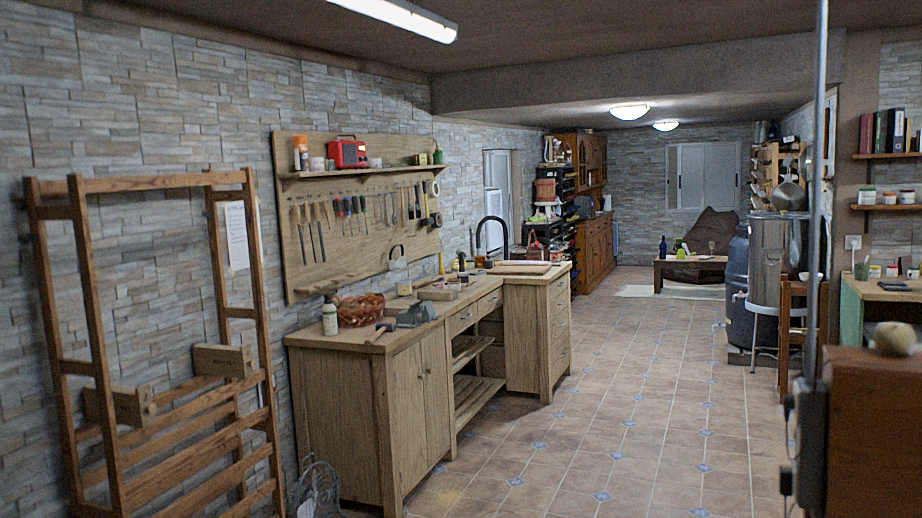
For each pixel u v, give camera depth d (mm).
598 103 4280
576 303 7148
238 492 2719
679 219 8980
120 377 2227
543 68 4153
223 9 2415
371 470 2964
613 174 9251
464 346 4165
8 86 1870
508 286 4263
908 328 1459
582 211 7515
